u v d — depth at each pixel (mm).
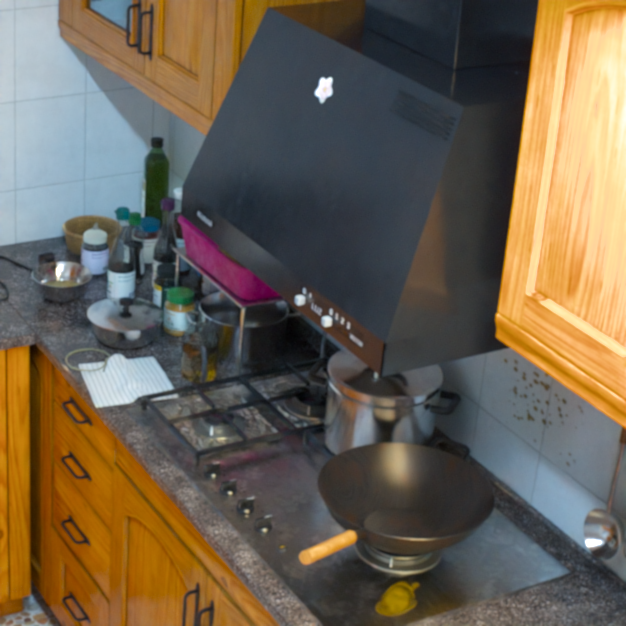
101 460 3444
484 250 2451
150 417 3280
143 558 3302
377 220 2486
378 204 2491
